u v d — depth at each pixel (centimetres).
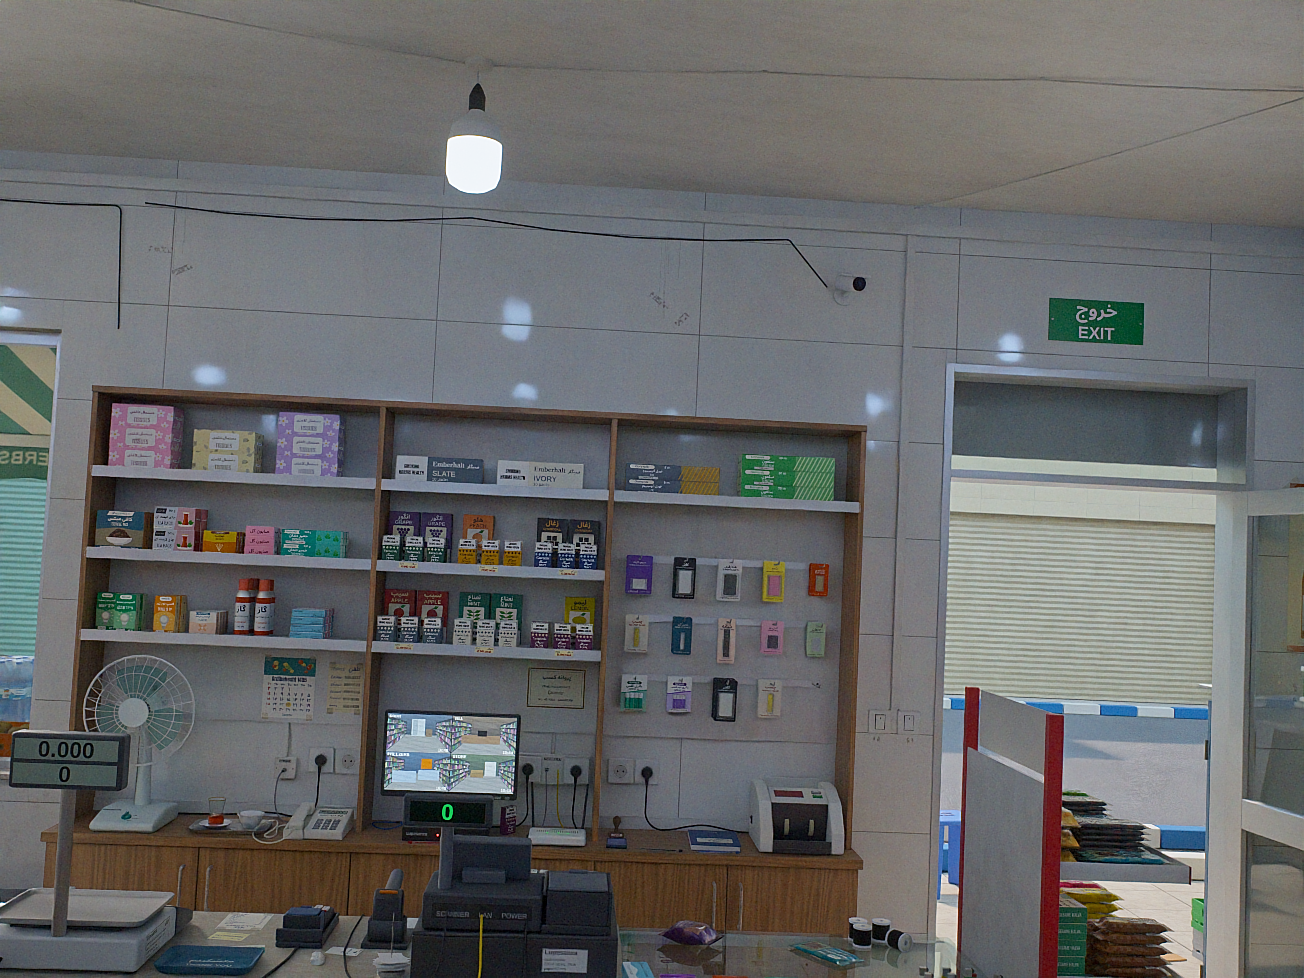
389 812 423.6
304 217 433.7
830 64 324.5
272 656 424.2
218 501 426.0
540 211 435.7
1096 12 287.8
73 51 339.2
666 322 438.5
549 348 435.9
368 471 429.2
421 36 318.7
